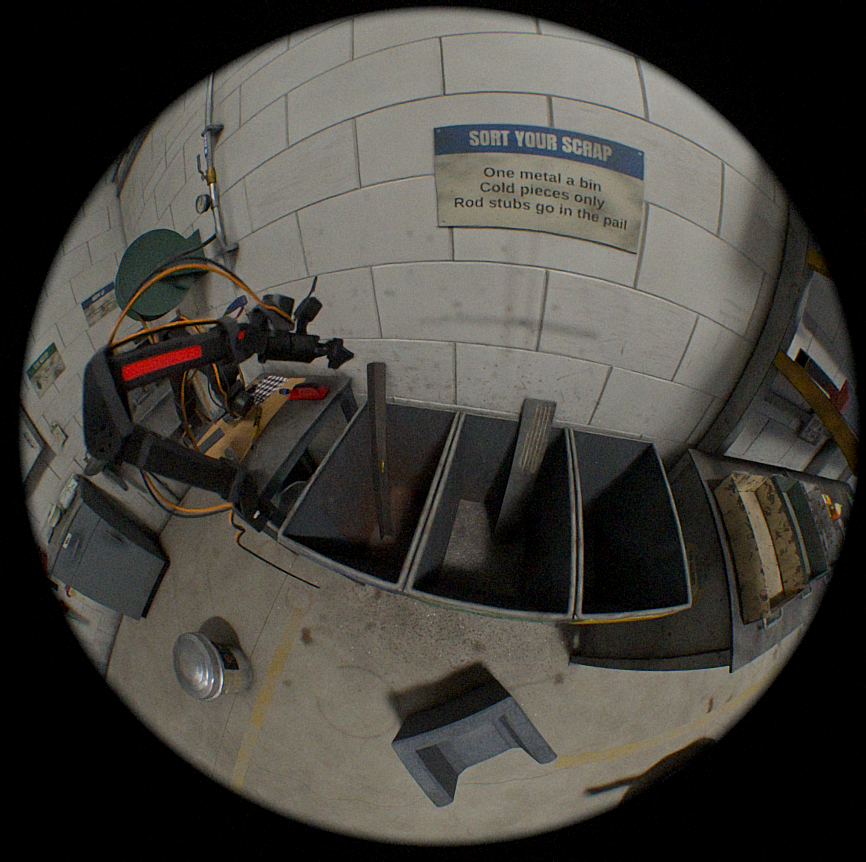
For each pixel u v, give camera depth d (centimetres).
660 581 38.3
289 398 69.0
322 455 119.8
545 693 58.4
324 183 35.0
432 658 77.6
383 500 88.8
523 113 18.1
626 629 48.4
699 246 22.6
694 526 38.4
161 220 34.8
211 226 42.0
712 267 23.6
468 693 62.3
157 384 104.3
